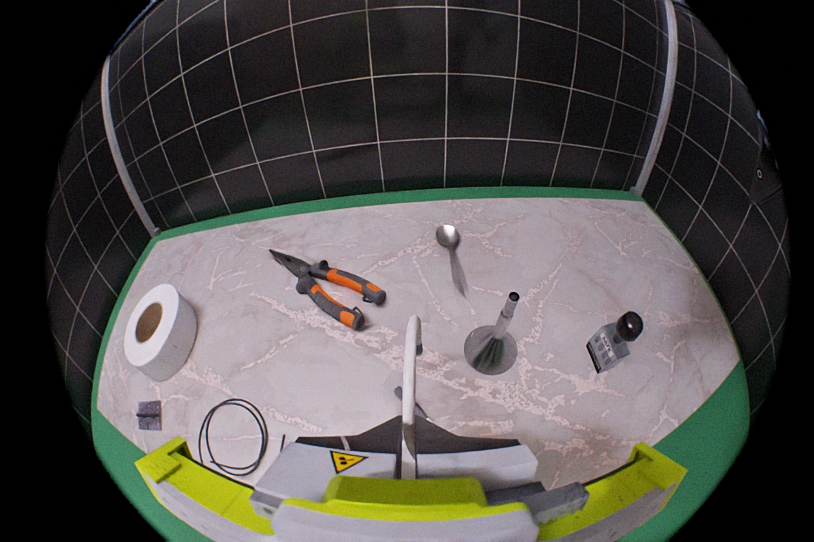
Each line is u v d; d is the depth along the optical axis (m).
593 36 0.287
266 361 0.285
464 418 0.242
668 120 0.370
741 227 0.215
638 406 0.216
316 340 0.308
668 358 0.249
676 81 0.283
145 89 0.236
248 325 0.320
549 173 0.525
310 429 0.232
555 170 0.520
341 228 0.456
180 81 0.270
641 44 0.264
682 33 0.155
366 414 0.247
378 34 0.310
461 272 0.365
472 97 0.404
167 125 0.325
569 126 0.441
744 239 0.208
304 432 0.229
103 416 0.139
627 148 0.467
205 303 0.344
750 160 0.139
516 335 0.306
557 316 0.320
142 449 0.148
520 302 0.339
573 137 0.459
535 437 0.219
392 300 0.349
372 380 0.274
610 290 0.342
